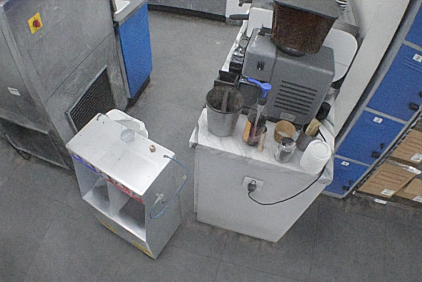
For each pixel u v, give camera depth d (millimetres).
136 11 1876
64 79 1378
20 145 1826
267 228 1640
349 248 1789
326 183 1086
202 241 1773
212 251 1737
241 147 1121
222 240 1787
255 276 1654
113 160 1129
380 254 1760
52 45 1189
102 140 1184
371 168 1643
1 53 1019
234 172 1240
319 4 769
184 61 2867
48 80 1247
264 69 994
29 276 1479
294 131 1123
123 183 1071
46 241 1647
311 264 1715
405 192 1842
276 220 1517
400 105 1213
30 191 1851
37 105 1288
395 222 1920
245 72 1030
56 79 1308
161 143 2216
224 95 1080
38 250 1599
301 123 1152
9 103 1367
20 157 2017
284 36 853
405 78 1090
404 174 1631
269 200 1355
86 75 1573
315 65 931
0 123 1621
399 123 1299
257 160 1095
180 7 3340
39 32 1069
